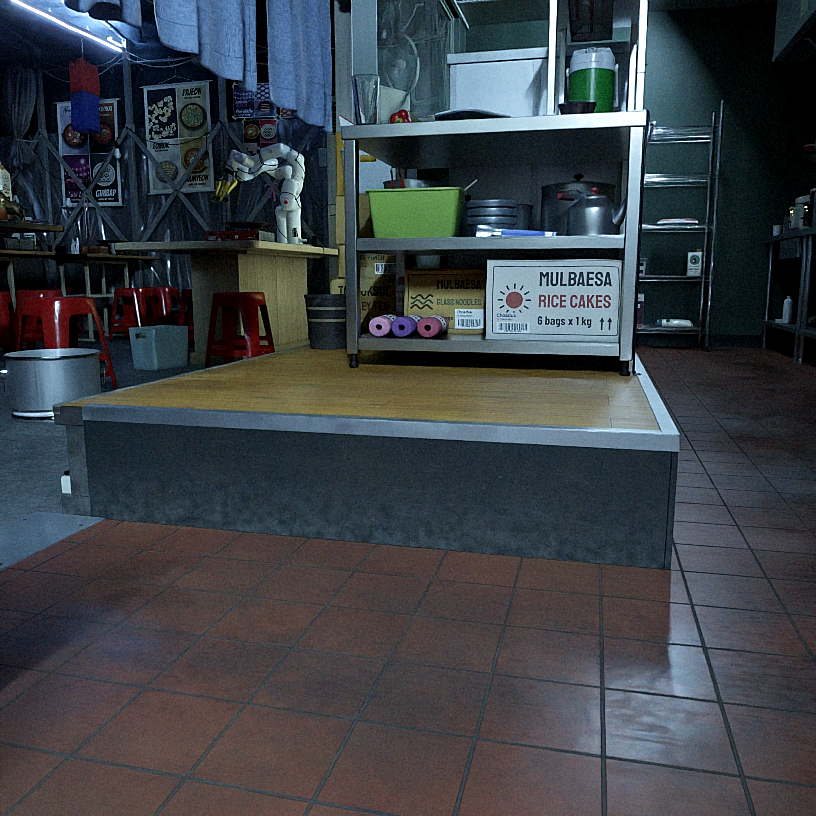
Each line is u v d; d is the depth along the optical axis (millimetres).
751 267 5689
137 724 905
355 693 975
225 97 6545
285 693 974
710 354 5267
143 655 1071
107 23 6399
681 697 963
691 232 5751
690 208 5724
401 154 2501
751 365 4610
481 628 1156
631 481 1376
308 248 4827
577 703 951
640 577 1351
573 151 2436
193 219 8375
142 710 934
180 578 1347
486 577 1353
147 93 6738
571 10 2305
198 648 1092
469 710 936
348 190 2253
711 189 5665
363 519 1523
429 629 1153
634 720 913
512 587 1309
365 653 1079
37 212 7578
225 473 1583
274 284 5058
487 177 2818
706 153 5631
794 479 2005
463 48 5833
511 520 1446
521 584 1322
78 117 6119
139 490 1644
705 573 1368
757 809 757
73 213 7053
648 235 5832
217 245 4147
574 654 1075
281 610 1218
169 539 1548
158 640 1116
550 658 1064
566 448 1396
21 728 894
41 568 1391
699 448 2371
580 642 1111
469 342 2246
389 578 1349
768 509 1745
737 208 5643
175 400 1728
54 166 7440
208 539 1549
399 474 1487
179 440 1598
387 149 2402
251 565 1409
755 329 5756
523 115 2748
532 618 1190
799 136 5457
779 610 1214
